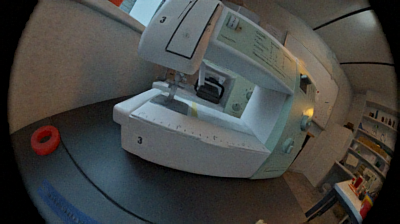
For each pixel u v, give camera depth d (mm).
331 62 859
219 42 110
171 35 94
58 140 51
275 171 171
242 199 126
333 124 1090
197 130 134
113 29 171
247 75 196
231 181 164
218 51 129
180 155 127
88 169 67
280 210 101
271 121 179
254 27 119
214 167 141
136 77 386
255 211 103
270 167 161
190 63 108
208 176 161
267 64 125
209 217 87
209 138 126
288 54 137
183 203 98
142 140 114
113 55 222
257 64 122
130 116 104
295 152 168
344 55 572
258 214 97
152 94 193
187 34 97
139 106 130
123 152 129
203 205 103
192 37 99
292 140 142
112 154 113
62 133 67
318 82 984
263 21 944
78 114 122
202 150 127
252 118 242
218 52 134
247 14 716
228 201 118
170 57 104
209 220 82
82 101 165
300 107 148
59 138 54
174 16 92
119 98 276
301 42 891
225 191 137
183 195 110
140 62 367
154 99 170
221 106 363
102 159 94
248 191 146
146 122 109
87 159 76
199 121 164
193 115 178
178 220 73
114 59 233
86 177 60
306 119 144
